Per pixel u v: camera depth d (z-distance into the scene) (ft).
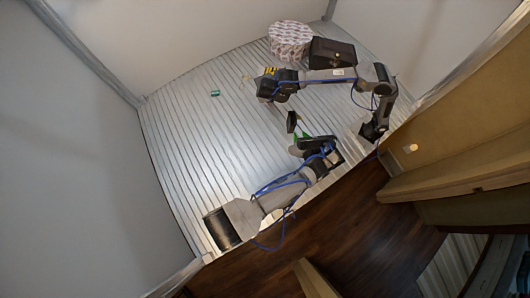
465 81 1.655
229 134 2.516
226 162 2.390
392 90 1.300
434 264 3.536
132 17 1.526
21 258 0.265
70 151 0.920
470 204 2.305
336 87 2.762
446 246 3.670
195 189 2.279
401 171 4.131
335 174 2.312
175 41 2.254
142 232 1.364
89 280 0.580
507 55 0.795
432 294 3.183
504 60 0.872
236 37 2.859
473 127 1.833
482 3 0.713
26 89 0.553
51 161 0.700
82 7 0.982
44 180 0.596
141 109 2.755
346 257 3.924
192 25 2.181
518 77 0.758
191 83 2.834
